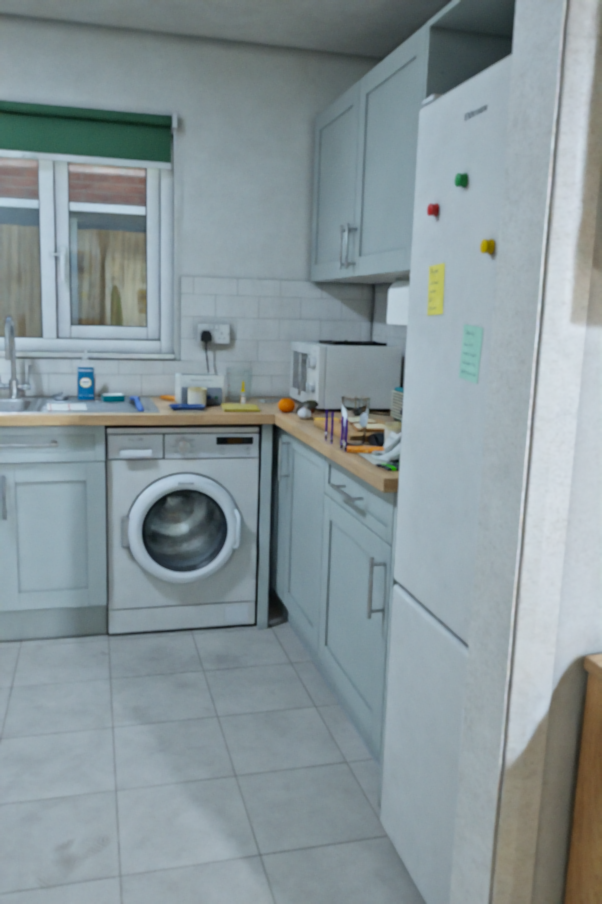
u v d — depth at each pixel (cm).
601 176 102.6
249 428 307.5
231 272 349.5
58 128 319.8
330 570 250.0
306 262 357.2
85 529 296.3
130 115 322.1
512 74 109.1
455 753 152.6
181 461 303.2
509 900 118.9
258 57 336.0
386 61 261.2
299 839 193.9
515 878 118.4
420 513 167.3
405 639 176.5
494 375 115.2
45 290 336.0
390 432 225.0
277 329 358.5
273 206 348.9
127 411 295.9
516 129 108.3
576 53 97.7
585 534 112.0
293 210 351.5
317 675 282.0
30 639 304.9
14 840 190.4
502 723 114.5
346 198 306.5
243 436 307.2
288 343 360.9
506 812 116.3
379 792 207.1
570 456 107.5
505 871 118.0
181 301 345.4
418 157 165.6
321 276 338.6
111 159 326.2
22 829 194.4
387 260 262.9
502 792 115.9
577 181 100.4
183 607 314.3
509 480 111.5
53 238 333.1
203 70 331.4
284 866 184.2
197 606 315.7
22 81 314.9
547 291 102.8
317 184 342.4
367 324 368.9
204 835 194.3
